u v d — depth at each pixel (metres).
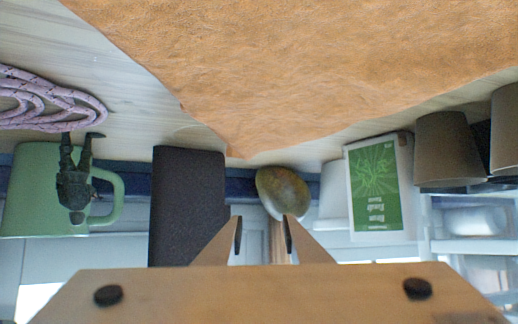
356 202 0.410
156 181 0.411
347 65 0.222
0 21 0.180
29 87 0.234
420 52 0.209
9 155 0.492
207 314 0.076
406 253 0.880
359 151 0.416
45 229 0.371
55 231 0.375
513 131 0.260
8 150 0.432
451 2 0.169
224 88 0.238
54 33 0.192
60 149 0.335
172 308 0.079
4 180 0.445
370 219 0.393
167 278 0.092
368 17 0.180
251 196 0.585
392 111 0.267
